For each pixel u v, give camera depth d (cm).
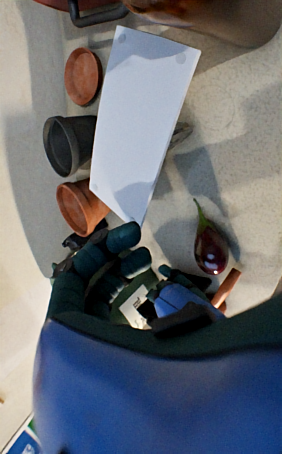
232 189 35.5
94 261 12.5
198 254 37.2
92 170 34.5
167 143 24.6
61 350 5.2
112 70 24.5
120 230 13.1
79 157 40.8
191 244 45.6
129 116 25.9
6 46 37.1
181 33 29.0
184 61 19.2
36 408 5.0
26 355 60.8
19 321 55.7
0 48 36.5
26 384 64.5
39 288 60.0
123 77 24.0
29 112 45.3
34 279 57.9
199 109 33.2
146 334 5.2
